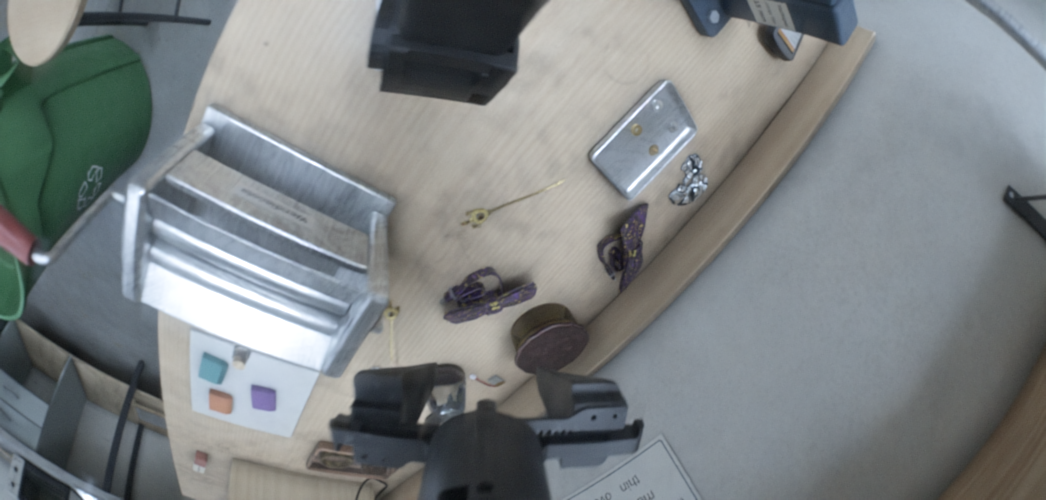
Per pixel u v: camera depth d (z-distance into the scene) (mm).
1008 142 120
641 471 413
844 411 258
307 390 451
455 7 109
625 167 400
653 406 448
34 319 662
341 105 268
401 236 366
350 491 670
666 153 404
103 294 916
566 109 339
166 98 719
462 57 140
